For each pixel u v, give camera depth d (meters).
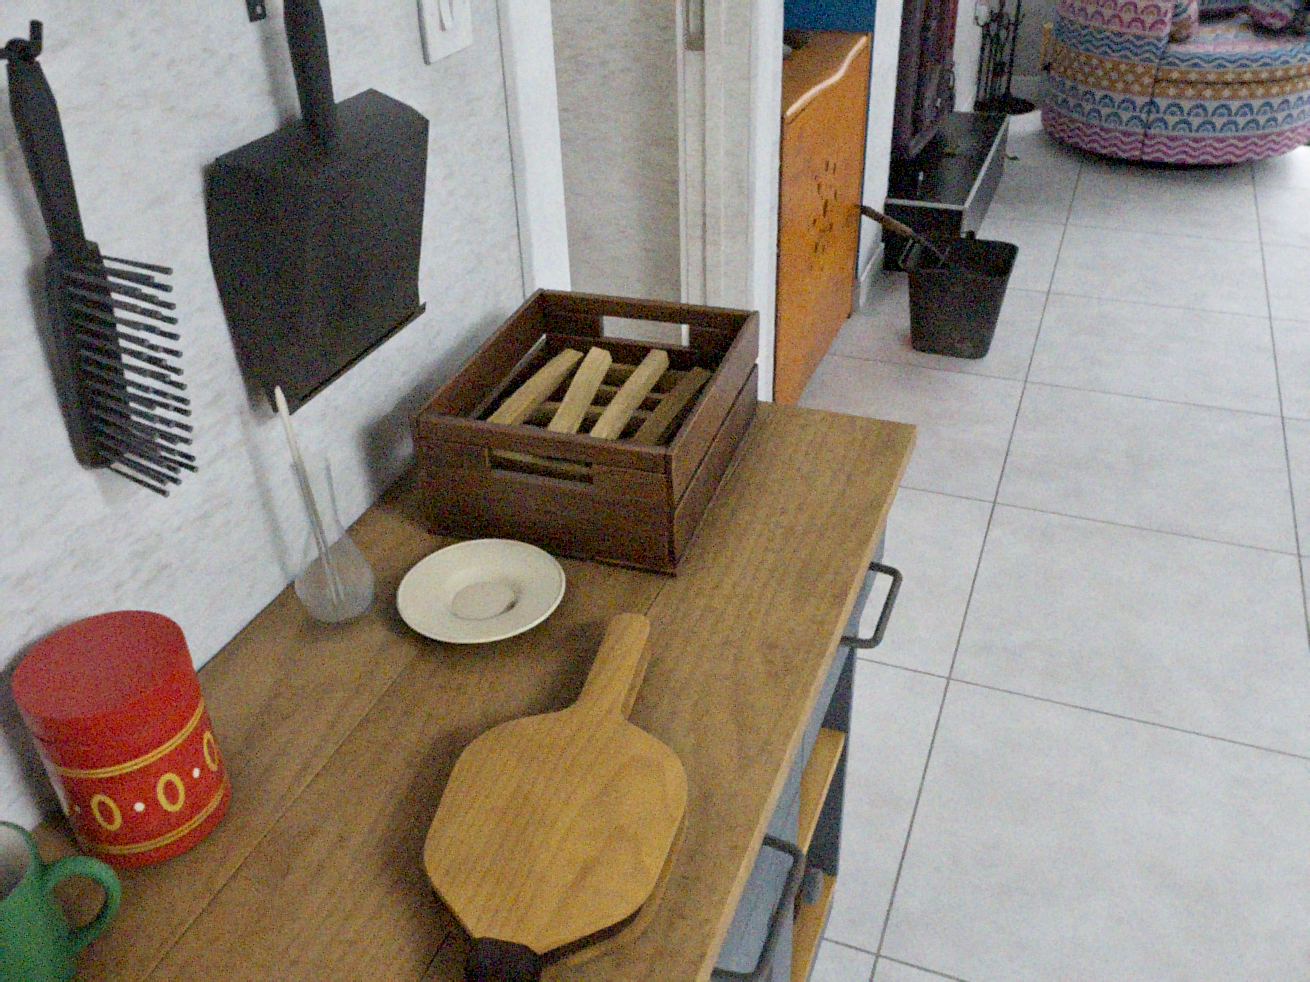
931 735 1.971
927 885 1.716
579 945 0.717
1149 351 3.142
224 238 0.882
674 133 2.289
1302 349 3.123
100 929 0.717
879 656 2.143
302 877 0.780
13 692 0.735
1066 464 2.677
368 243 0.968
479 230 1.276
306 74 0.890
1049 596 2.275
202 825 0.804
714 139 2.147
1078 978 1.581
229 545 0.975
